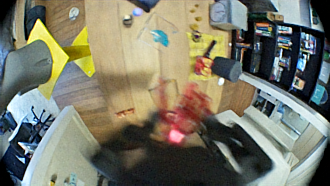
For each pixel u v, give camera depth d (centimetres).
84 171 82.8
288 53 53.7
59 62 29.5
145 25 35.2
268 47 83.3
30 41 16.9
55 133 61.3
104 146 6.4
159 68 45.2
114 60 38.1
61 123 75.7
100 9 26.6
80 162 84.6
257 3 42.1
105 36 32.6
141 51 39.7
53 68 29.1
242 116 260.0
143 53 40.3
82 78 98.5
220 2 28.0
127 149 8.6
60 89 92.3
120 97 46.2
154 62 43.4
